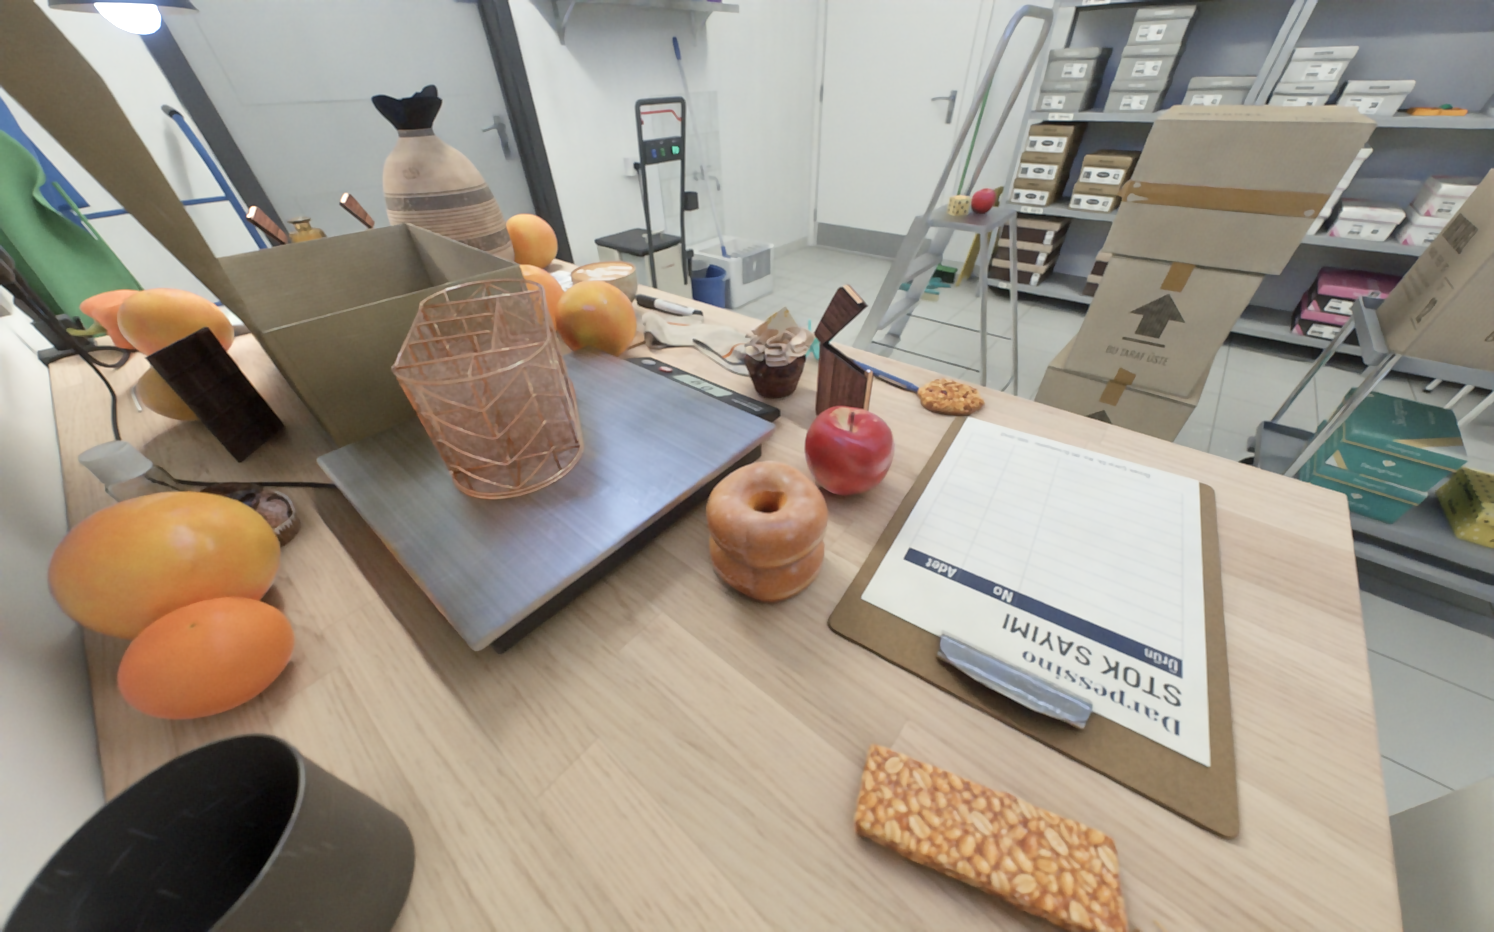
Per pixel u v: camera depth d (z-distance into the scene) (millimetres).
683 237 2486
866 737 285
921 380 606
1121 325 1413
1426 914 309
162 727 300
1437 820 331
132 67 1420
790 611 352
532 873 240
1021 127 2626
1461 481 1320
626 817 257
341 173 1921
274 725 299
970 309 3052
